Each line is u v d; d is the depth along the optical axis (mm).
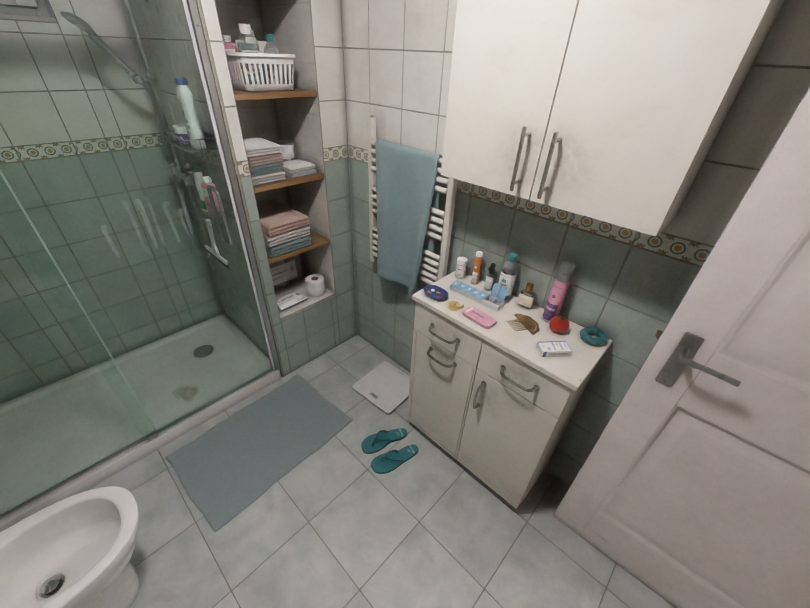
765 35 732
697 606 1258
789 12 721
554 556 1452
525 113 961
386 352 2354
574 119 886
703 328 896
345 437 1862
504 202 1328
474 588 1355
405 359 2228
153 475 1660
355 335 2526
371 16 1410
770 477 937
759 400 880
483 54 976
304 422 1922
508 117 996
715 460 1014
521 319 1319
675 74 728
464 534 1506
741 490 1000
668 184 807
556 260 1278
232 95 1345
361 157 1774
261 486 1630
